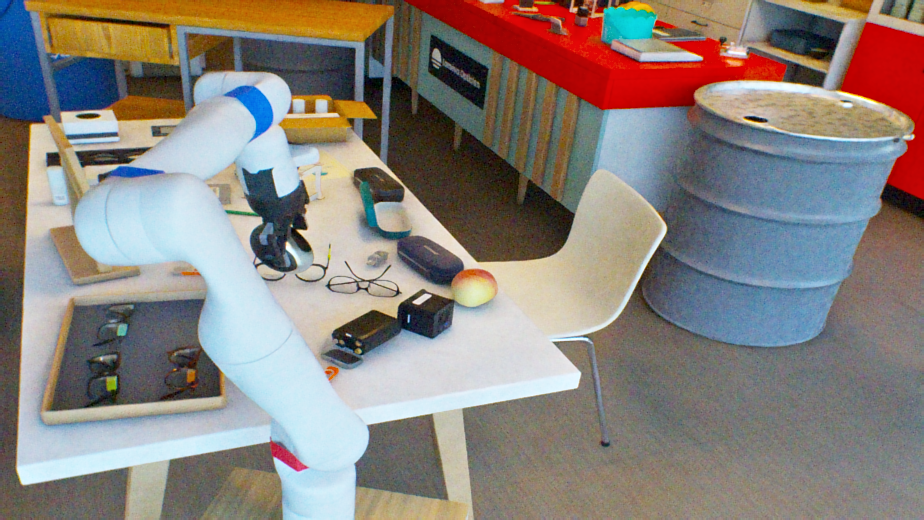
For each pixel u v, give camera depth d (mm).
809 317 2769
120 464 1149
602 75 2776
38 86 4125
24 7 3889
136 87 4879
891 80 3900
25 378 1261
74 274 1519
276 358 867
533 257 3263
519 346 1442
